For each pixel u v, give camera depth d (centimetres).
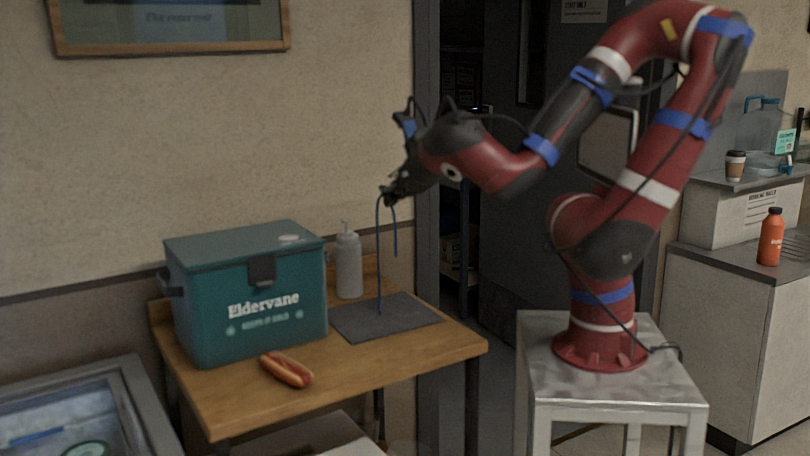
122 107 145.3
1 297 142.4
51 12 132.4
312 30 163.0
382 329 152.7
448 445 258.8
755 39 254.1
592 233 116.9
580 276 143.6
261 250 137.9
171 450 120.9
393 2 172.4
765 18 254.0
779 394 243.0
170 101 150.0
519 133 301.3
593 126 141.0
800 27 266.8
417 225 192.6
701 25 113.3
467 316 370.3
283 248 139.0
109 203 148.7
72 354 152.8
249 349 140.4
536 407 133.5
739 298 235.3
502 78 307.5
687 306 254.3
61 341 150.8
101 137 144.6
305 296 144.2
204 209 160.1
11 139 136.2
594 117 122.6
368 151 179.5
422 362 139.1
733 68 110.7
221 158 159.2
